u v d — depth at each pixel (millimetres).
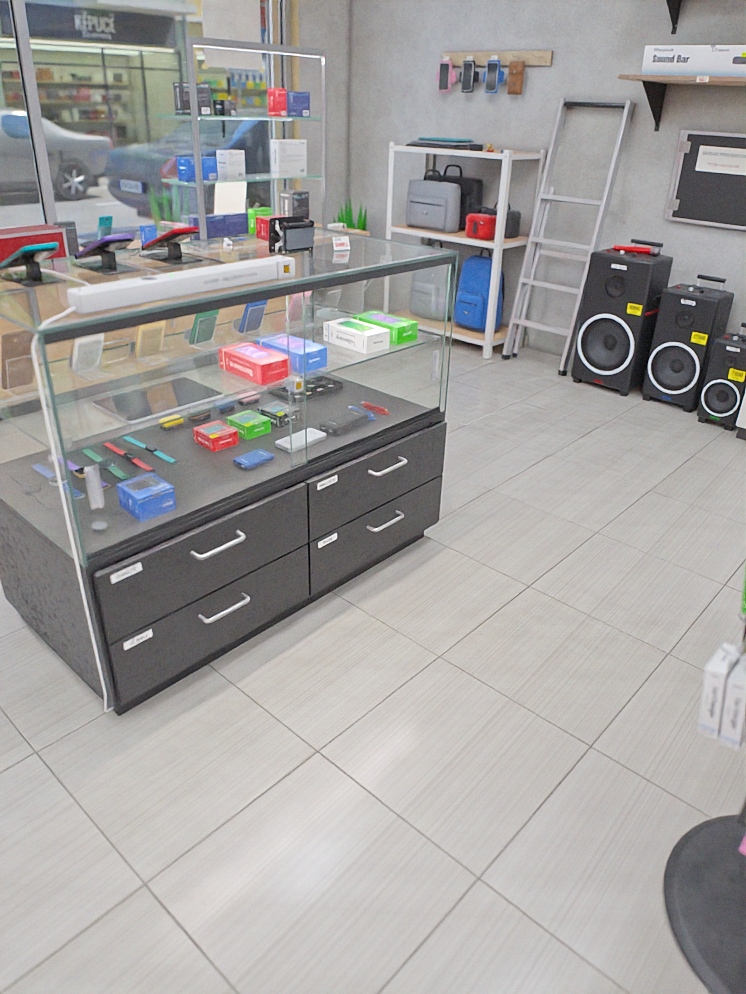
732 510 2681
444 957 1221
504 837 1435
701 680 1857
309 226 1868
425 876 1356
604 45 3531
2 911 1260
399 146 4122
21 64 3307
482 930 1265
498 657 1918
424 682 1826
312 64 4413
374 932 1257
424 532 2475
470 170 4299
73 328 1242
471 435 3226
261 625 1966
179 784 1525
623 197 3738
